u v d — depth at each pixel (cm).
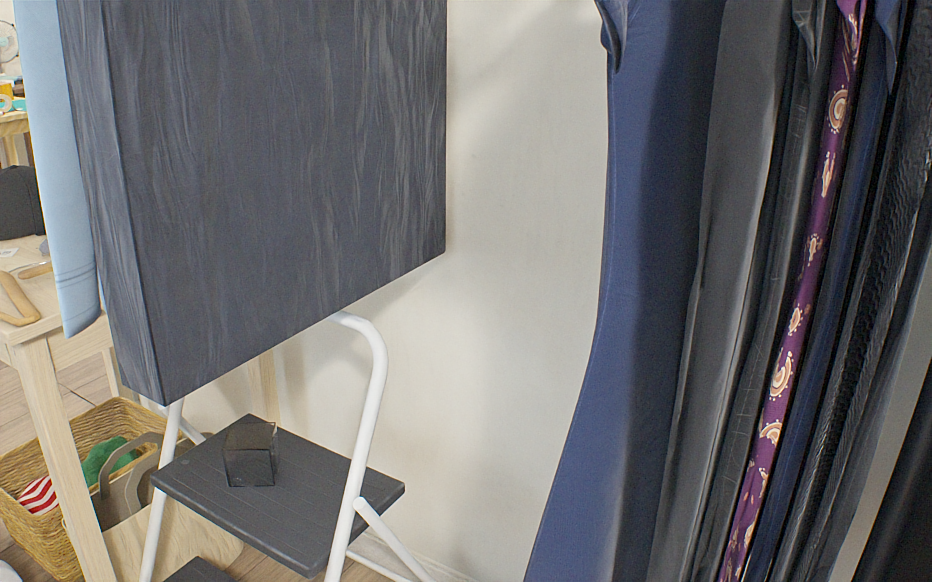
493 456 126.9
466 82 104.4
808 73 36.3
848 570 106.6
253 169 73.2
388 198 95.5
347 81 83.0
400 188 97.5
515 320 114.3
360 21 82.4
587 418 53.8
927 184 39.0
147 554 116.8
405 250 101.9
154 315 66.0
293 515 106.0
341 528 97.8
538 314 111.5
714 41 53.1
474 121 106.0
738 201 38.9
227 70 67.2
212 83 65.9
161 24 59.4
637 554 73.1
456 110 106.9
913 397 93.0
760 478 50.0
